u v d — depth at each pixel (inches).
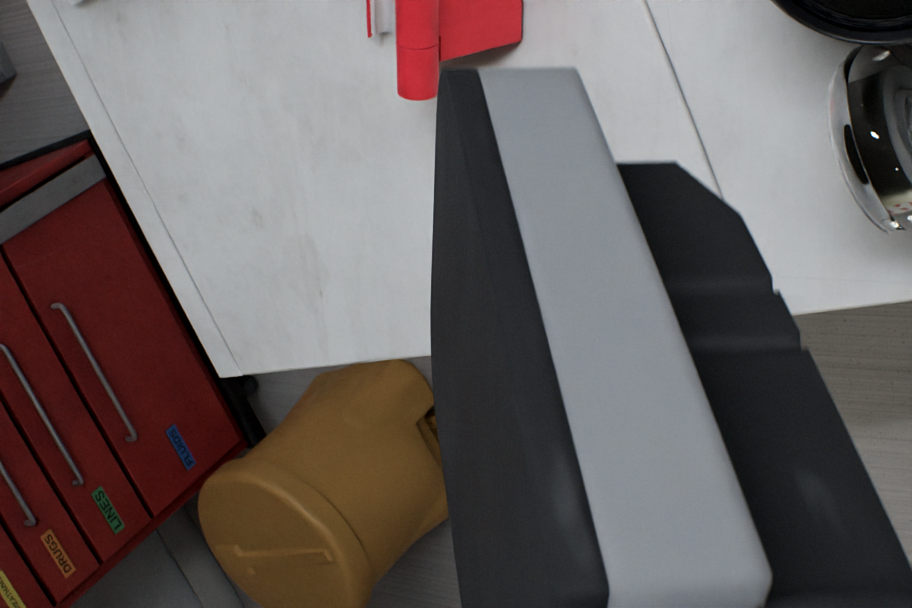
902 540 77.86
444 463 2.81
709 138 22.88
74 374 88.66
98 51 30.83
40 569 84.60
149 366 93.55
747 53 21.60
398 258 28.74
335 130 27.82
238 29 27.87
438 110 2.70
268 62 27.88
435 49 22.67
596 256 2.02
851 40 17.33
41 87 102.43
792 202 22.59
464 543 2.45
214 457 97.04
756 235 23.36
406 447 90.78
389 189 27.83
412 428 91.78
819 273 23.01
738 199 23.19
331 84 27.20
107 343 91.02
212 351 34.42
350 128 27.55
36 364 86.42
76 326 87.80
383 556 88.36
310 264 30.46
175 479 94.08
